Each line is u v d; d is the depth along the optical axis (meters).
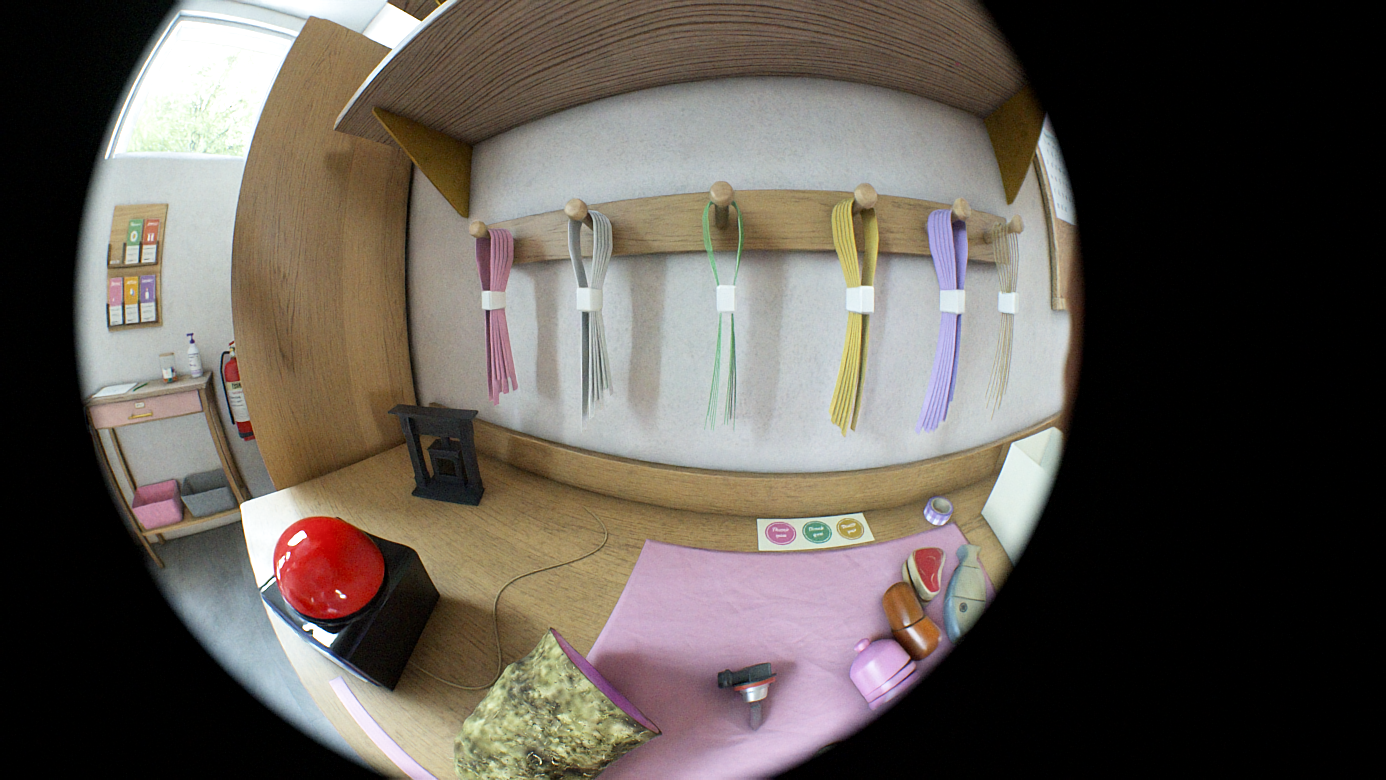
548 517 0.284
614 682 0.079
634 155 0.299
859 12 0.067
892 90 0.131
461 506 0.289
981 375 0.094
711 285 0.274
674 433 0.299
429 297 0.481
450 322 0.456
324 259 0.344
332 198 0.343
